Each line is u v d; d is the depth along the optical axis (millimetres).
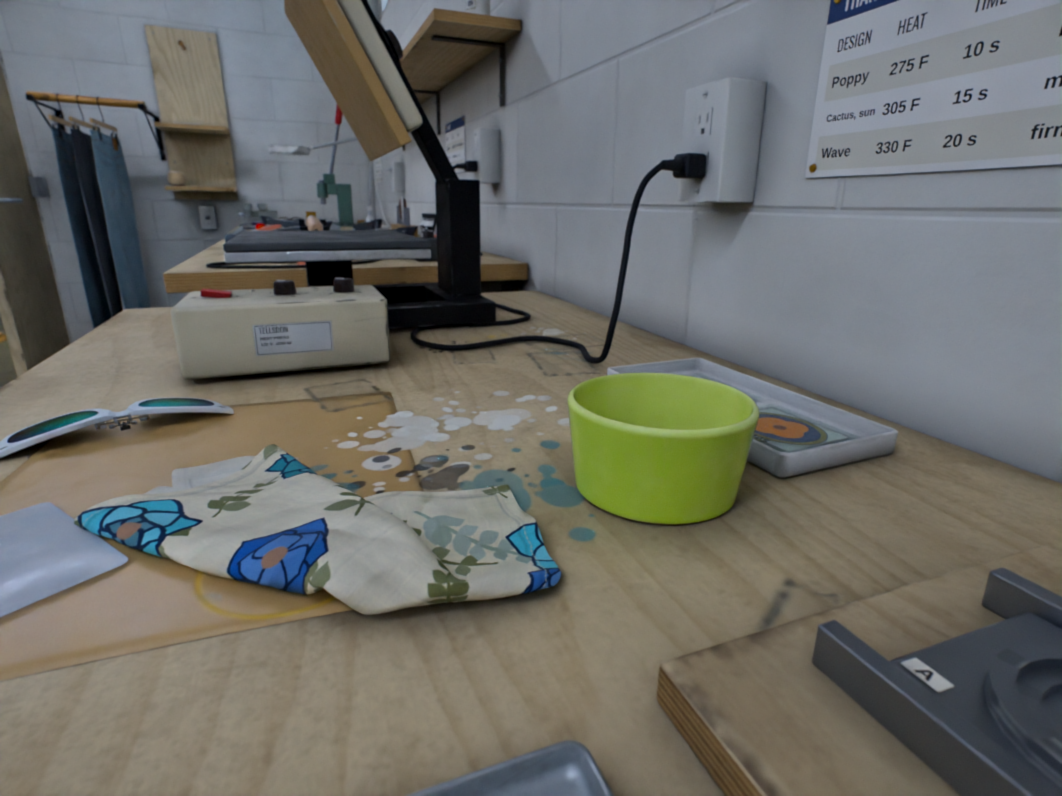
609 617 246
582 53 908
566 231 1023
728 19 610
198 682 210
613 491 319
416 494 335
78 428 406
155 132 2867
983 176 401
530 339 729
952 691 176
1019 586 216
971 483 371
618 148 837
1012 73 380
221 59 2884
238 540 277
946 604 229
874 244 480
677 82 698
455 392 535
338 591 236
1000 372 403
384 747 185
